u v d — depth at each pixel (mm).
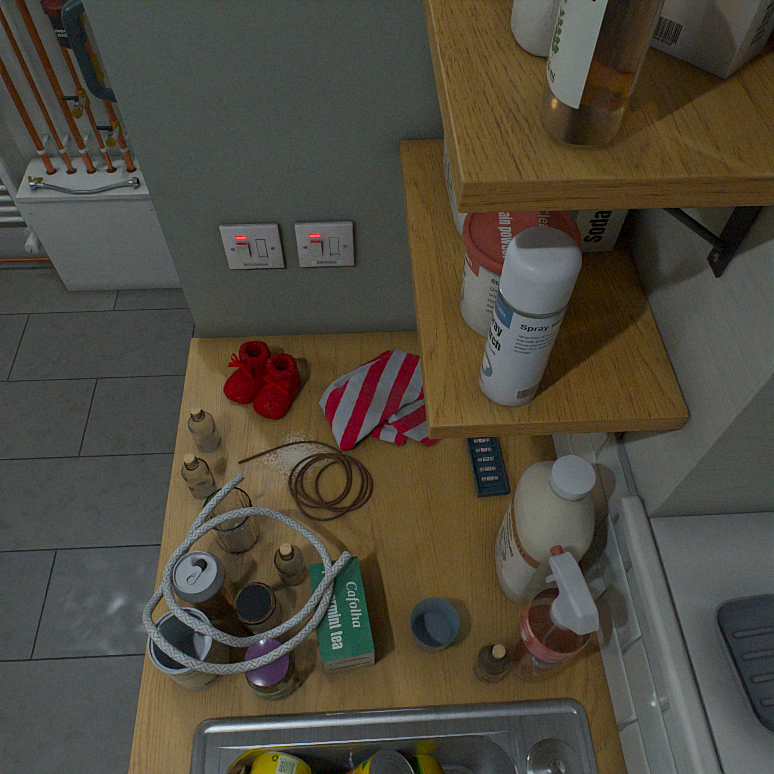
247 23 735
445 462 1045
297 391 1118
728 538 715
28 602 1795
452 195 767
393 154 887
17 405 2156
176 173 893
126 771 1572
